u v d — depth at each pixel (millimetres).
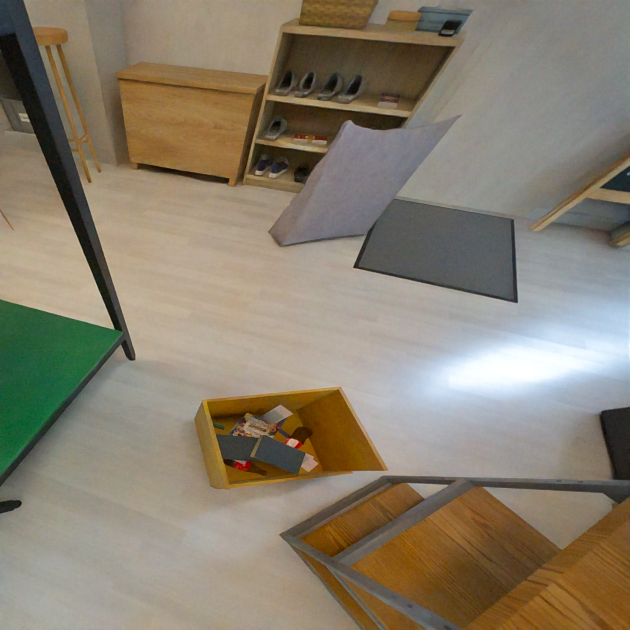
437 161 1433
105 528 735
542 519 757
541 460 840
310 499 777
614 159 1249
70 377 713
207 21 1262
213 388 957
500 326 1119
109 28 1306
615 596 299
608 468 830
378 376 990
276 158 1656
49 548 710
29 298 1173
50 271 1263
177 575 684
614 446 841
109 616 642
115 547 713
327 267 1299
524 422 904
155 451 842
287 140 1447
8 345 764
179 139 1531
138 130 1556
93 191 1635
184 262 1306
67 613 644
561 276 1283
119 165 1810
